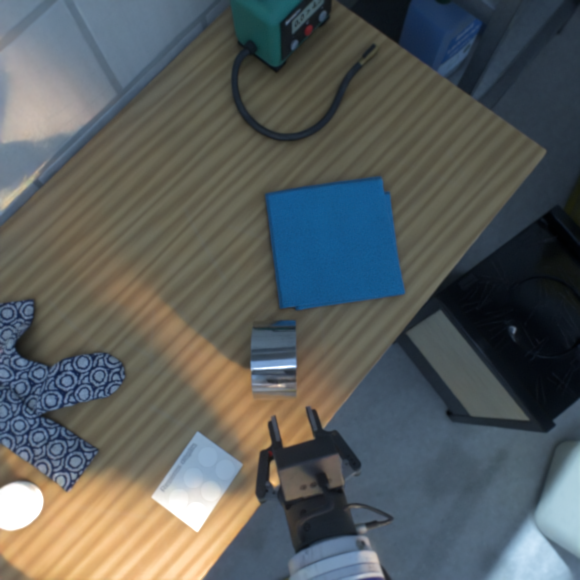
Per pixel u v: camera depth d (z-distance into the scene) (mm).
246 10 792
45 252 823
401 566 1549
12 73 686
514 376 1049
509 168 859
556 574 1546
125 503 741
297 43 857
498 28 892
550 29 1827
